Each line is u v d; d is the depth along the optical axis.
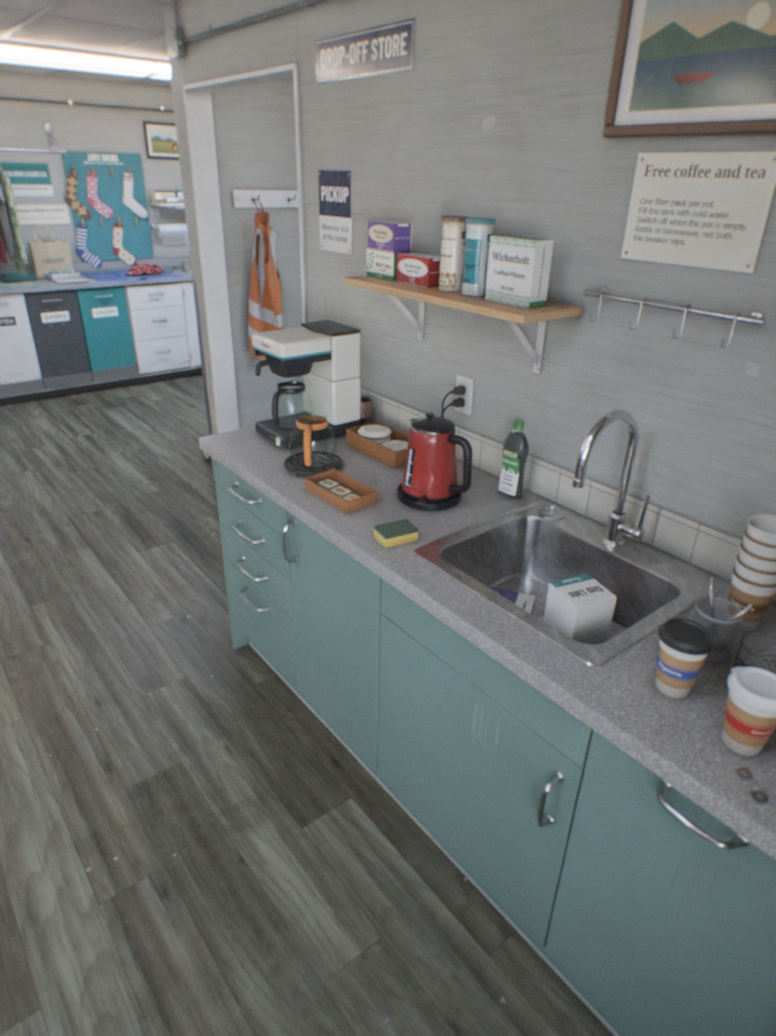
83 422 5.012
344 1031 1.482
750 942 1.047
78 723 2.288
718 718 1.114
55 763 2.132
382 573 1.543
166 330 5.845
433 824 1.755
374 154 2.059
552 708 1.265
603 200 1.504
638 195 1.433
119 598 2.962
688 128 1.304
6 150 4.886
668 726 1.095
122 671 2.531
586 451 1.406
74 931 1.664
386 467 2.046
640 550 1.614
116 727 2.276
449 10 1.695
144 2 2.803
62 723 2.287
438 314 2.025
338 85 2.105
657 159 1.381
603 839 1.251
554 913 1.437
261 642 2.402
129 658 2.599
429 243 1.975
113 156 5.585
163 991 1.546
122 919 1.693
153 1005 1.520
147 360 5.839
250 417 3.763
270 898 1.751
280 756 2.178
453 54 1.722
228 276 3.379
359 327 2.361
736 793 0.978
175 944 1.641
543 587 1.771
